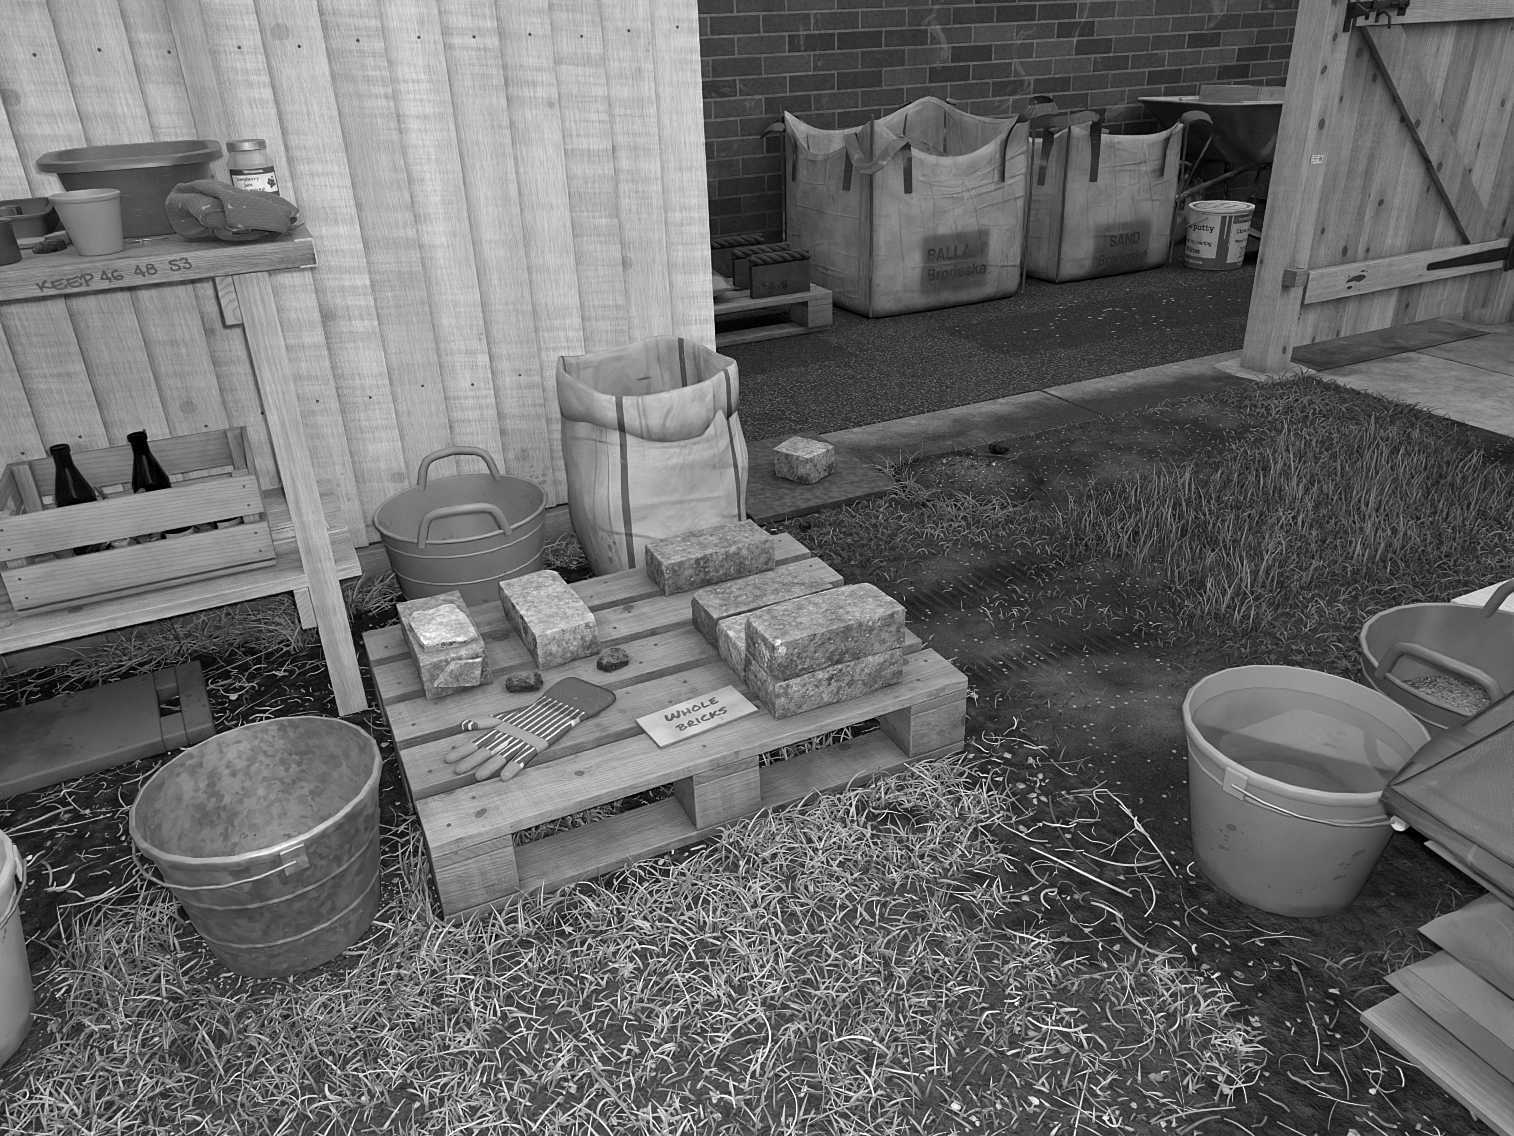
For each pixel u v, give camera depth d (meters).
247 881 1.218
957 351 3.709
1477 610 1.584
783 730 1.542
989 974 1.311
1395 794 1.071
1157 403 3.150
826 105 4.571
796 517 2.531
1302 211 3.149
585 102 2.100
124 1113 1.171
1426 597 2.089
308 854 1.259
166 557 1.672
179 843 1.376
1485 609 1.577
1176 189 4.631
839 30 4.471
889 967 1.318
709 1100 1.172
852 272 4.120
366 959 1.313
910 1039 1.228
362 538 2.235
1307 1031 1.223
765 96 4.443
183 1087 1.210
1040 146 4.434
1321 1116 1.127
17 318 1.843
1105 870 1.463
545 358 2.266
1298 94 3.041
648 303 2.313
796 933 1.381
